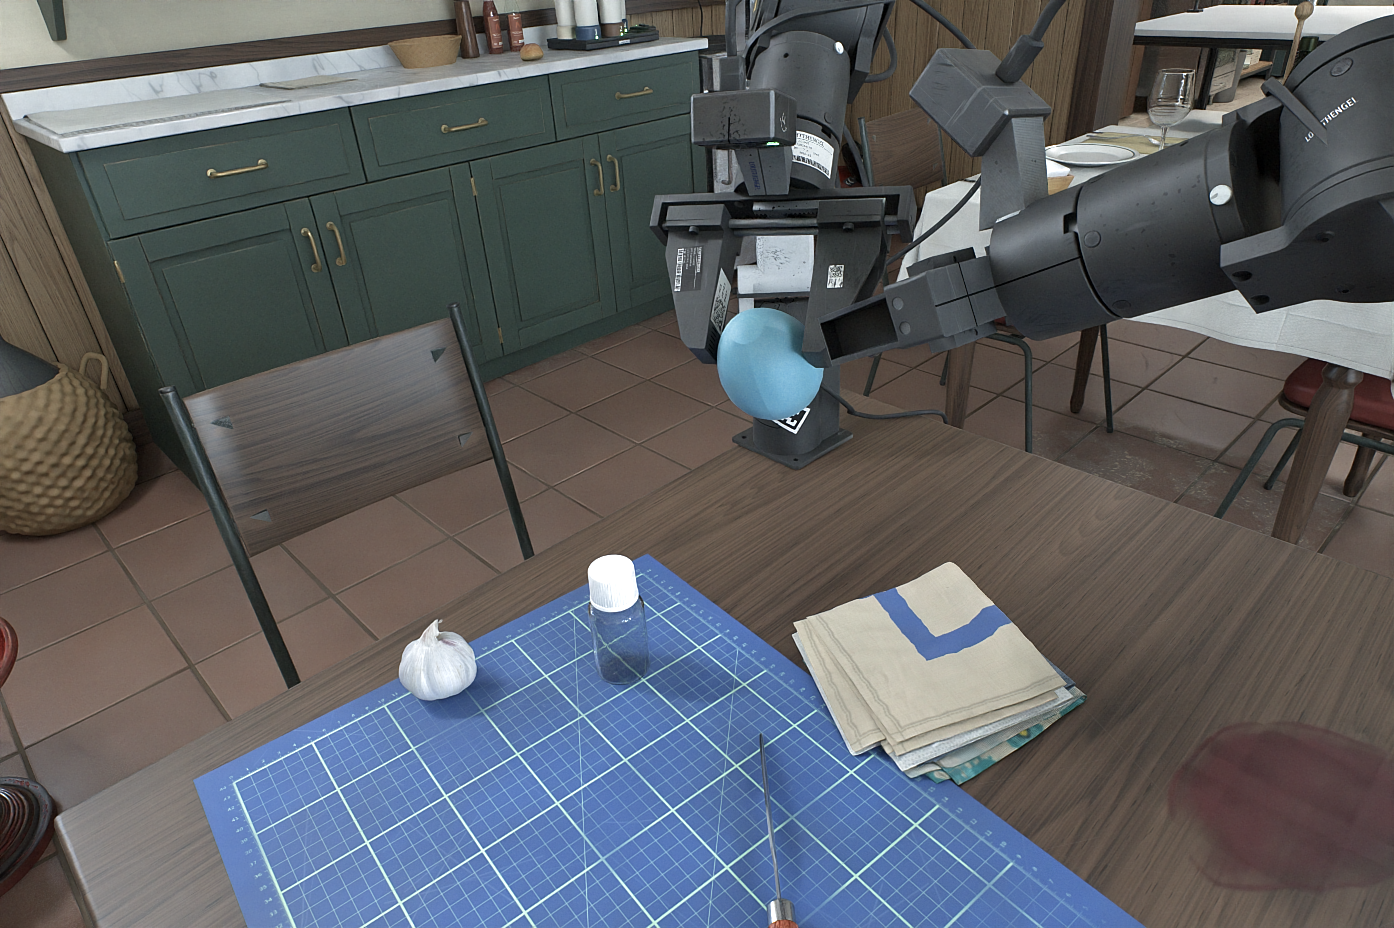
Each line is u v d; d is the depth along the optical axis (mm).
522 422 2625
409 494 2308
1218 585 676
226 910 487
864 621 636
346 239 2366
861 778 536
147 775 573
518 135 2605
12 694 1735
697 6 3501
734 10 423
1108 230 324
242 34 2461
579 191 2831
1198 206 301
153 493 2384
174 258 2095
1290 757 535
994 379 2700
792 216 509
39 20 2150
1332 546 1908
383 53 2702
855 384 2722
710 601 688
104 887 503
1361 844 483
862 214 466
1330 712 564
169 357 2153
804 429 861
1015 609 665
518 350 2933
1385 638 617
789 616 673
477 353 2766
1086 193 336
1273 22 3915
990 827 502
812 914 463
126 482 2305
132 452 2321
